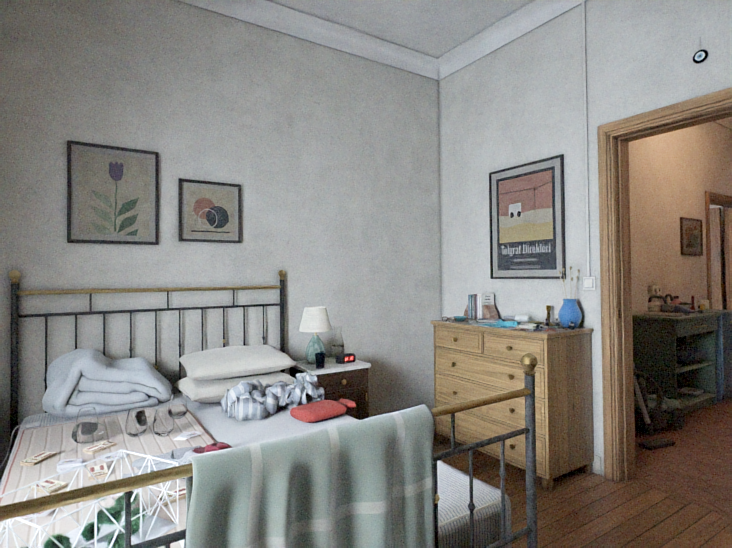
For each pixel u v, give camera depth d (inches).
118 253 102.25
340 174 134.59
